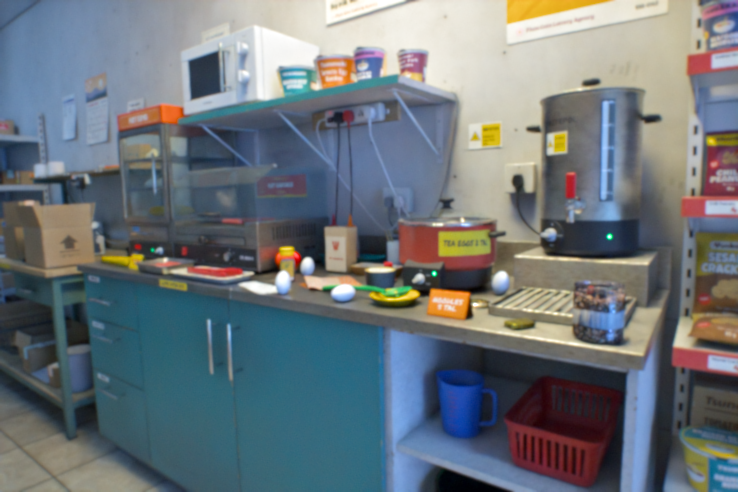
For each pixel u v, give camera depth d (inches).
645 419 36.83
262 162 83.27
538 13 53.29
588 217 42.80
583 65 51.17
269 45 64.09
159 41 98.46
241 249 63.91
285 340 50.08
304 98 57.47
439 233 46.75
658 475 50.83
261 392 53.41
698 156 44.05
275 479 53.62
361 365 44.16
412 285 48.29
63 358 85.08
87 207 88.22
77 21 119.72
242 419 56.11
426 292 49.49
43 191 143.90
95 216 124.20
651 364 38.43
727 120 42.88
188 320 60.77
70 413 86.39
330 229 62.58
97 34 114.05
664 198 47.97
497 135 57.68
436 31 61.06
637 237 43.94
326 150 74.24
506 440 44.18
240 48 62.71
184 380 62.91
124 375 73.34
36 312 129.71
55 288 83.54
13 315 125.17
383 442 44.03
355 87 52.78
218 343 57.36
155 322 65.84
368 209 70.57
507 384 57.07
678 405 47.13
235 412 57.00
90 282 77.14
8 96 154.33
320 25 72.36
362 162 70.33
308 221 69.41
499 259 58.04
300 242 68.27
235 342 55.31
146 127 75.27
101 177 119.94
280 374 51.14
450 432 45.21
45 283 85.73
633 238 43.36
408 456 46.37
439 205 63.48
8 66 151.86
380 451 43.88
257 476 55.58
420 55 54.80
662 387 49.80
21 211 87.20
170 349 64.20
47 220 83.38
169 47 96.52
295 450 51.01
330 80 57.09
